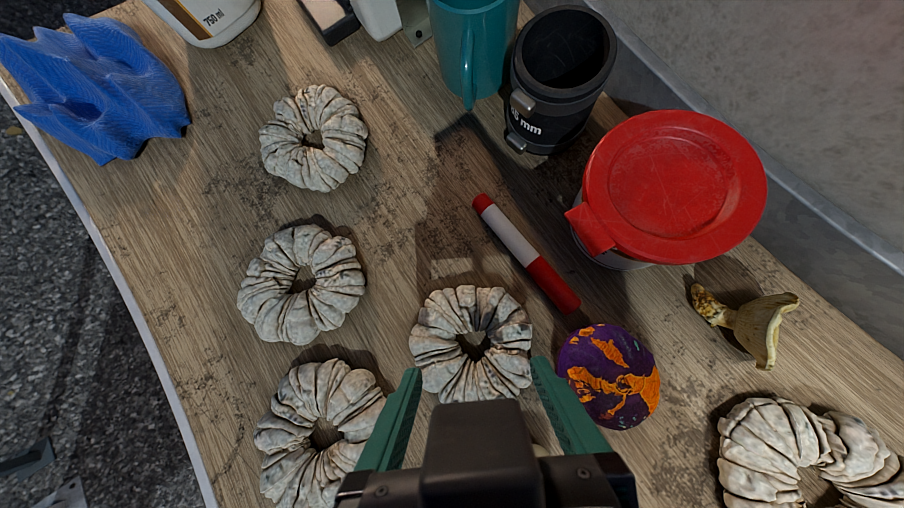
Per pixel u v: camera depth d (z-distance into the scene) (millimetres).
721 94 257
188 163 350
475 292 282
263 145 329
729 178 221
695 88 269
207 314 313
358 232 319
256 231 328
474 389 254
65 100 337
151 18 390
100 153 346
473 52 262
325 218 325
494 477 81
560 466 111
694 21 246
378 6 327
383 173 331
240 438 287
